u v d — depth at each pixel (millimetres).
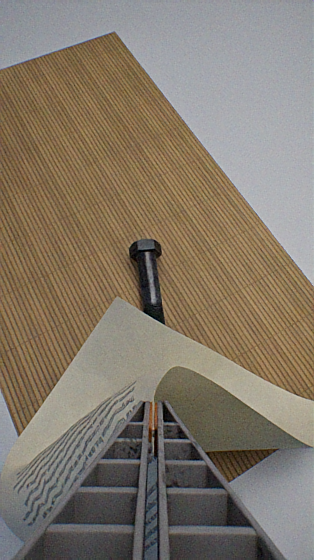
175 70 517
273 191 437
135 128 468
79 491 83
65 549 70
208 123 478
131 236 404
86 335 359
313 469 319
